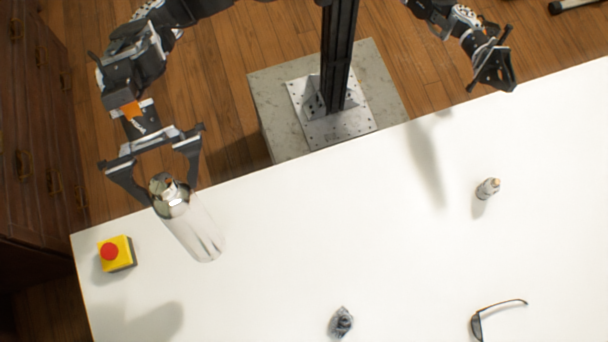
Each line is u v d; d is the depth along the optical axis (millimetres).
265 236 1056
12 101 1326
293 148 1434
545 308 988
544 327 974
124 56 642
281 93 1491
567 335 966
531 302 993
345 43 1082
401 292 1011
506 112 1138
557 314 982
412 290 1012
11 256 1239
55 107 1667
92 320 1002
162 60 770
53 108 1647
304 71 1514
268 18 2136
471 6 2144
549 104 1143
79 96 2037
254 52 2080
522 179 1083
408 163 1101
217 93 2021
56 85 1745
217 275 1031
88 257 1046
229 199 1083
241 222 1066
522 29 2103
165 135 703
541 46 2074
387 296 1009
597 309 980
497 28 938
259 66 2058
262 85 1502
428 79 2024
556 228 1044
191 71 2058
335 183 1090
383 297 1009
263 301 1012
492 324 982
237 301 1013
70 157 1692
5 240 1118
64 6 2202
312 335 987
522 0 2157
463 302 1000
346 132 1436
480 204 1067
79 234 1063
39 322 1730
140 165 1928
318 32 2106
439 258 1032
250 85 1502
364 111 1456
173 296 1017
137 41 706
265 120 1464
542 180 1081
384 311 999
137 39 714
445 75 2029
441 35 948
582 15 2133
